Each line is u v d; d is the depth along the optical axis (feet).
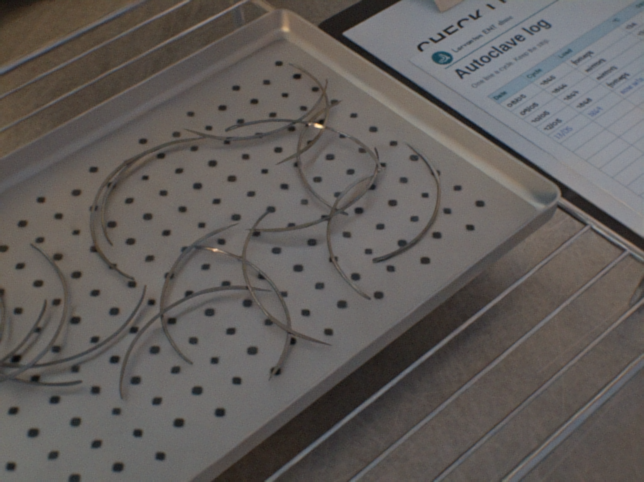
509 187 1.497
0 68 1.662
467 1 1.941
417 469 1.341
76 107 1.770
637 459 1.352
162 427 1.244
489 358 1.451
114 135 1.561
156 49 1.701
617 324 1.353
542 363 1.446
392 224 1.452
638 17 1.910
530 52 1.845
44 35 1.891
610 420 1.389
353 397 1.409
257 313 1.353
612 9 1.925
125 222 1.451
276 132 1.554
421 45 1.859
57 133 1.503
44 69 1.832
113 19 1.758
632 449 1.362
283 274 1.394
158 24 1.913
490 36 1.873
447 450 1.359
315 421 1.385
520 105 1.757
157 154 1.534
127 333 1.331
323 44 1.656
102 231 1.440
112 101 1.542
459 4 1.935
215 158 1.531
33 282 1.382
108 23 1.914
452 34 1.875
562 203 1.485
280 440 1.367
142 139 1.554
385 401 1.405
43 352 1.287
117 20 1.920
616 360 1.450
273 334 1.332
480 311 1.363
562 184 1.650
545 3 1.935
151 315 1.349
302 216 1.460
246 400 1.269
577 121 1.733
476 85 1.788
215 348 1.317
